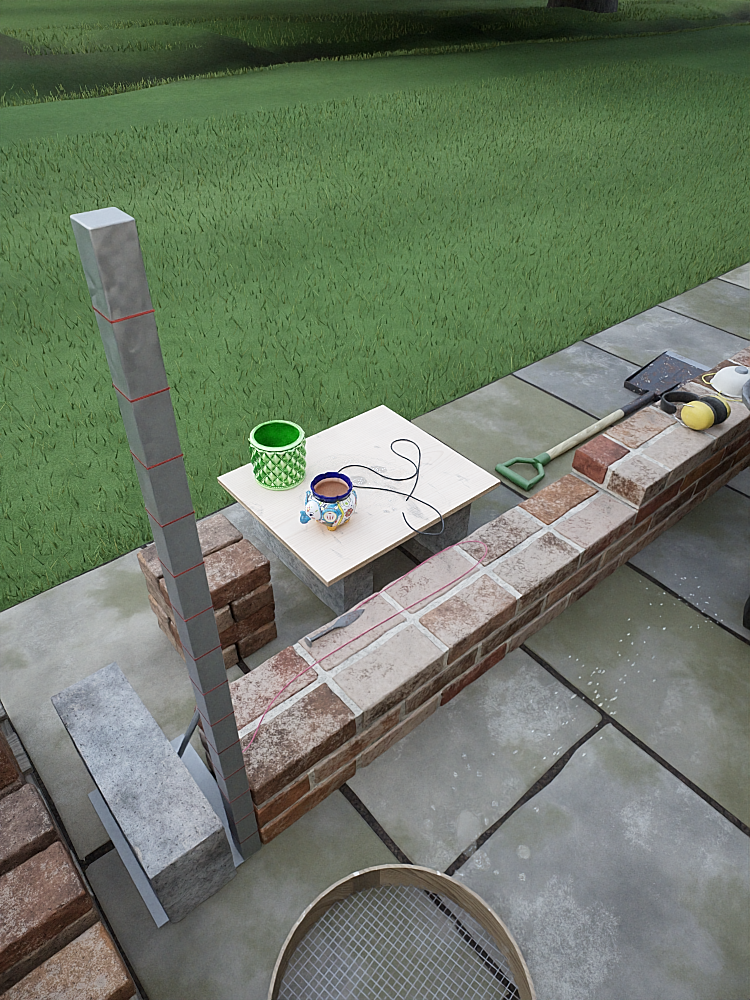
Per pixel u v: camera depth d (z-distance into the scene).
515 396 2.651
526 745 1.509
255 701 1.328
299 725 1.291
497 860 1.320
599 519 1.767
